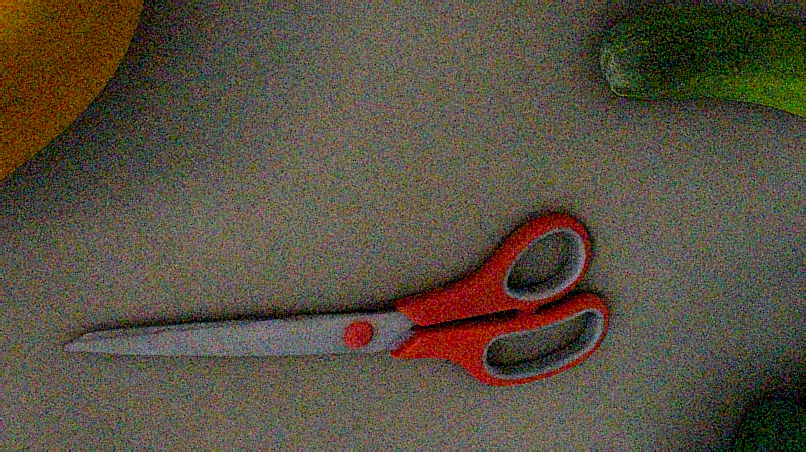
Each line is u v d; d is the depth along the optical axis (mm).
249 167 276
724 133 399
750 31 342
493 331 338
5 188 238
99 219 254
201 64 260
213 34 260
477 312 331
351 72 288
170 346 269
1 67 180
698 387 435
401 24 294
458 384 347
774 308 455
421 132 309
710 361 435
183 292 274
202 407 288
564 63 337
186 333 272
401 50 297
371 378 323
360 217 304
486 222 335
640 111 366
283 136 280
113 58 224
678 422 433
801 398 491
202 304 279
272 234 287
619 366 398
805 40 359
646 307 399
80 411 265
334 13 280
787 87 362
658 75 322
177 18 253
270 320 288
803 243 455
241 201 278
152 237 265
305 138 285
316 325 297
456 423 352
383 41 292
